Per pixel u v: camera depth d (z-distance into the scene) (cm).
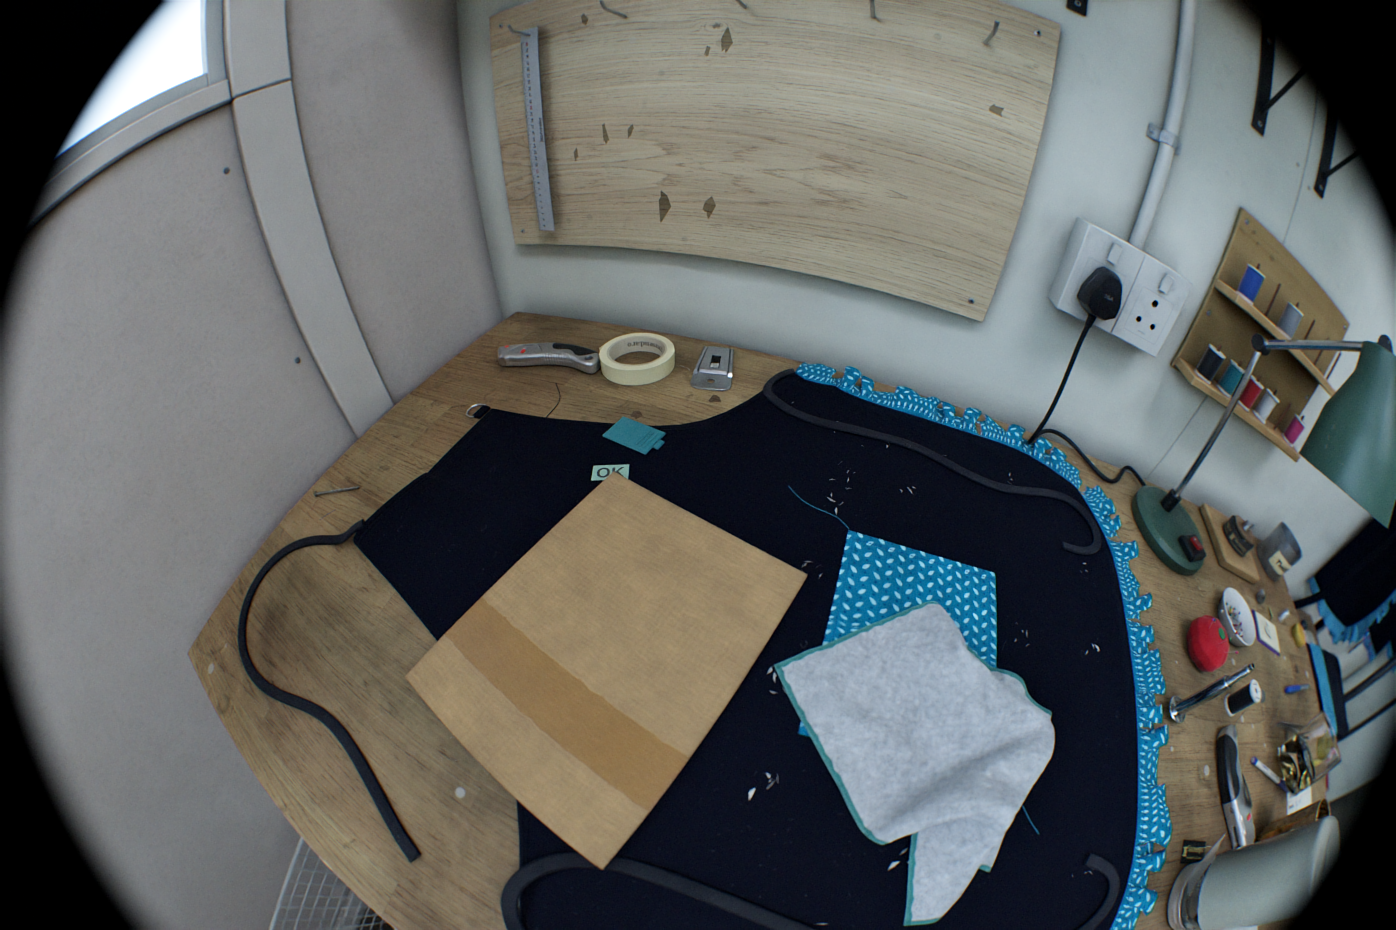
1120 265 30.4
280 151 22.8
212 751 26.5
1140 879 13.7
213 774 25.4
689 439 47.7
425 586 33.7
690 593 34.7
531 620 32.3
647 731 27.0
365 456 45.0
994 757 22.4
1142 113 18.8
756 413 50.6
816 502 42.2
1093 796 20.7
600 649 31.1
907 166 36.6
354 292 43.7
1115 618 32.0
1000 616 33.4
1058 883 16.4
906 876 19.7
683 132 41.8
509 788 23.1
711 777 25.3
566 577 35.2
